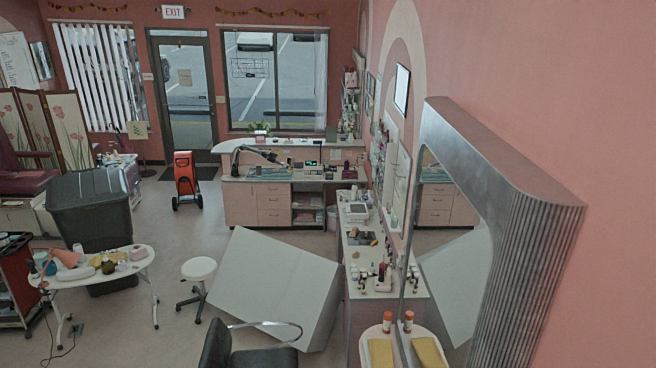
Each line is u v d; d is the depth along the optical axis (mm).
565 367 1105
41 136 5086
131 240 3910
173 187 6350
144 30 6160
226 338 2621
